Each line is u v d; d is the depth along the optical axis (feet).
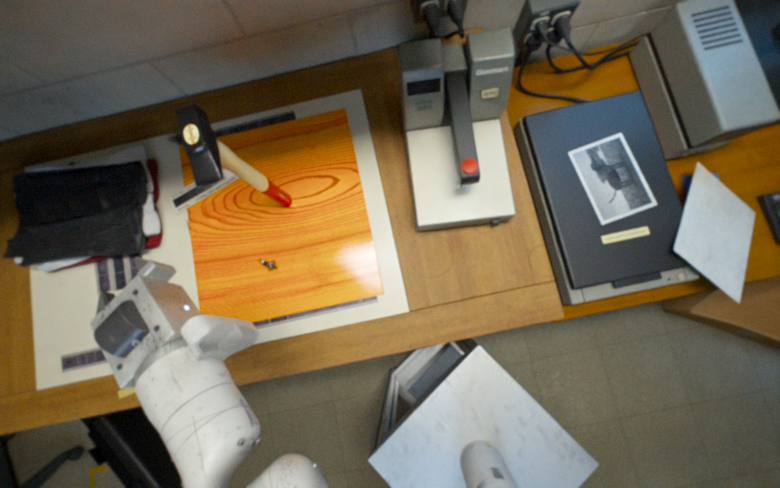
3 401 2.298
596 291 2.407
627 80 2.832
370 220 2.307
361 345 2.198
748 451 4.566
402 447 2.443
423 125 2.130
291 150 2.410
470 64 1.831
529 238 2.222
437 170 2.127
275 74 2.511
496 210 2.070
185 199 2.404
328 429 4.945
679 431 4.651
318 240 2.309
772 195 2.553
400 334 2.192
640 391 4.750
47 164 2.521
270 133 2.438
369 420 4.926
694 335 4.804
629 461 4.641
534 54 2.940
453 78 1.913
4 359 2.337
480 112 2.046
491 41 1.809
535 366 4.882
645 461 4.628
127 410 3.950
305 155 2.398
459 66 1.889
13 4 1.649
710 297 4.844
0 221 2.481
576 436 4.724
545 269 2.189
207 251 2.348
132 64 2.150
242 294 2.291
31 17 1.729
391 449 2.446
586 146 2.478
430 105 1.958
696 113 2.356
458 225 2.184
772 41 2.471
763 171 2.662
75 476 5.083
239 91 2.500
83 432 5.164
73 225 2.338
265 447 4.967
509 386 2.453
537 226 2.229
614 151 2.460
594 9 2.543
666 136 2.638
